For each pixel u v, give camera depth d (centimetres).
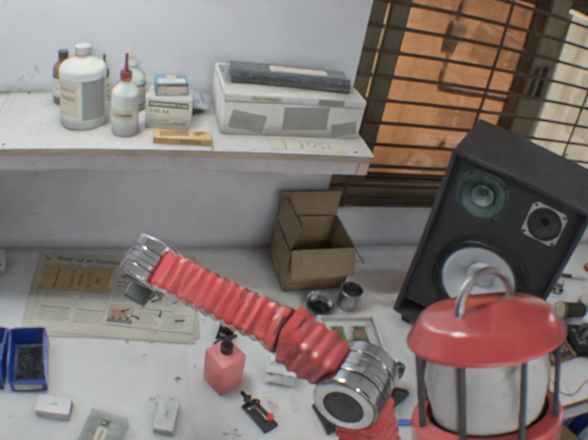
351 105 136.0
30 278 159.2
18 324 143.3
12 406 121.1
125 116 120.9
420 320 49.4
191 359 146.2
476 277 47.1
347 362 77.0
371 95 164.8
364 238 200.5
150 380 137.7
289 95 131.1
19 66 133.5
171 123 130.1
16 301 150.2
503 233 138.7
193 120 137.1
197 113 140.8
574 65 172.7
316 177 178.8
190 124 135.0
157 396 134.0
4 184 154.5
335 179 185.7
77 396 128.6
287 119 134.5
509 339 41.8
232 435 128.4
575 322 184.2
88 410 126.0
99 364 138.5
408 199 196.6
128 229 175.6
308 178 178.4
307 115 135.0
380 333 163.0
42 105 132.5
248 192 176.8
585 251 227.1
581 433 193.3
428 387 48.7
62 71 115.6
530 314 44.2
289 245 166.6
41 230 168.0
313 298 174.0
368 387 73.3
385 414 79.2
